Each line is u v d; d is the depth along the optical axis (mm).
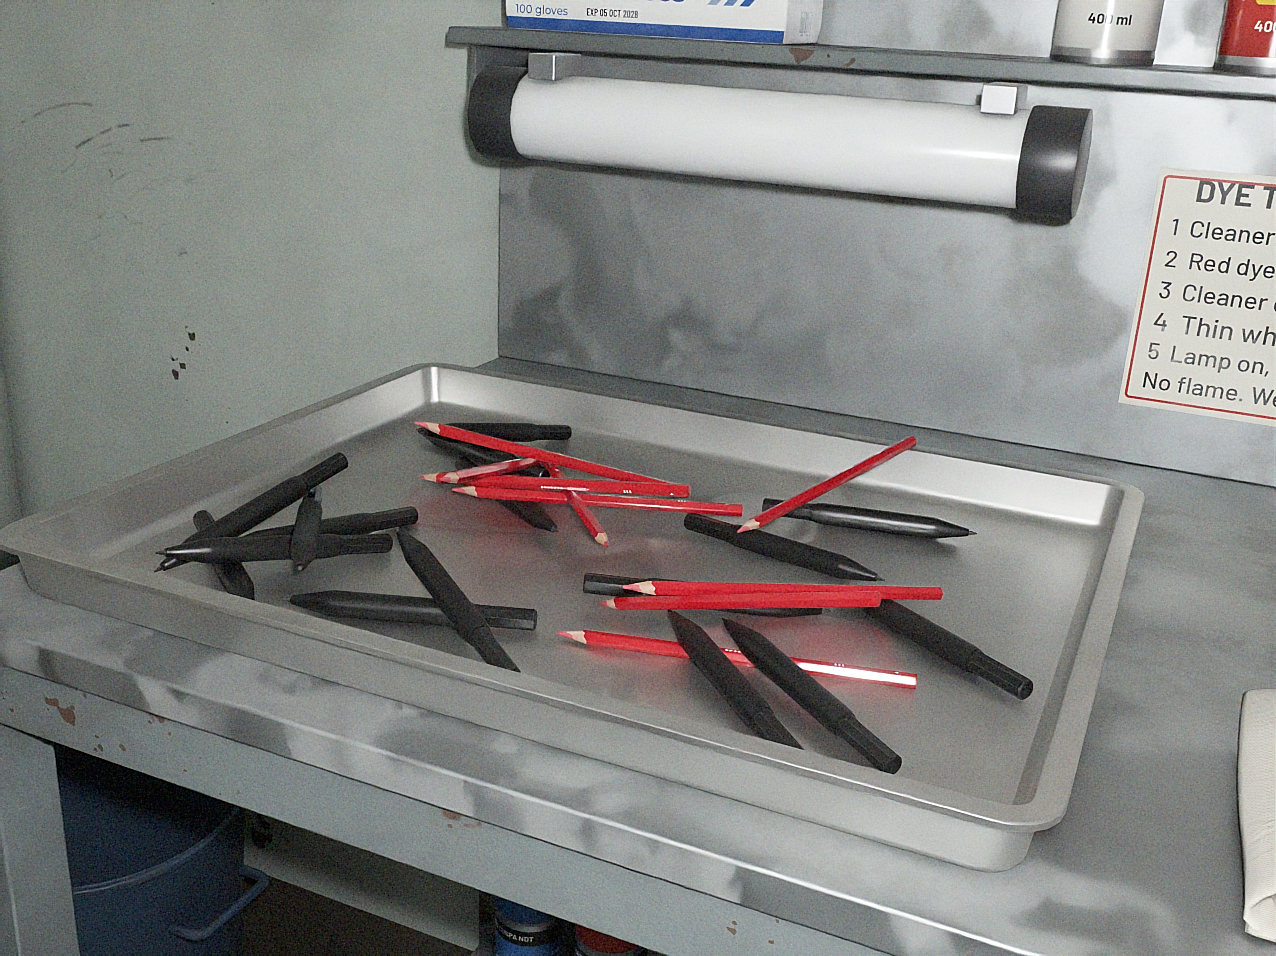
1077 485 826
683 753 532
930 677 634
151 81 1274
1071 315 954
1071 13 824
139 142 1303
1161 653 678
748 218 1035
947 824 490
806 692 587
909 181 786
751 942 512
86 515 714
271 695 598
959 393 1006
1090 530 824
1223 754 587
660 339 1099
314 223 1243
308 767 588
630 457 918
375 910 1492
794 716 593
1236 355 915
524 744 568
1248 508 889
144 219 1330
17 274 1429
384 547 738
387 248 1217
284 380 1316
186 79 1255
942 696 617
